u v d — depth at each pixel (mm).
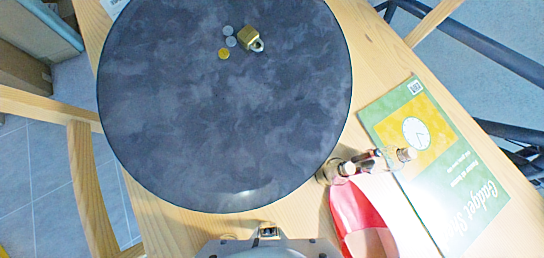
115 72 279
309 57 341
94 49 364
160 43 323
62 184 928
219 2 373
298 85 326
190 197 230
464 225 309
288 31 365
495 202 327
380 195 319
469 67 688
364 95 384
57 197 908
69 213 890
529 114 596
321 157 262
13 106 321
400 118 367
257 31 374
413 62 426
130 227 893
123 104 265
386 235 281
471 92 711
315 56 338
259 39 355
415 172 332
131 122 258
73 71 1135
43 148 976
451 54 724
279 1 377
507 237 314
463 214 315
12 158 947
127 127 254
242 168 256
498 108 658
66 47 1107
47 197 904
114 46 292
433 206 315
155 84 296
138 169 235
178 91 307
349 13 461
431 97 391
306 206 302
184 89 312
